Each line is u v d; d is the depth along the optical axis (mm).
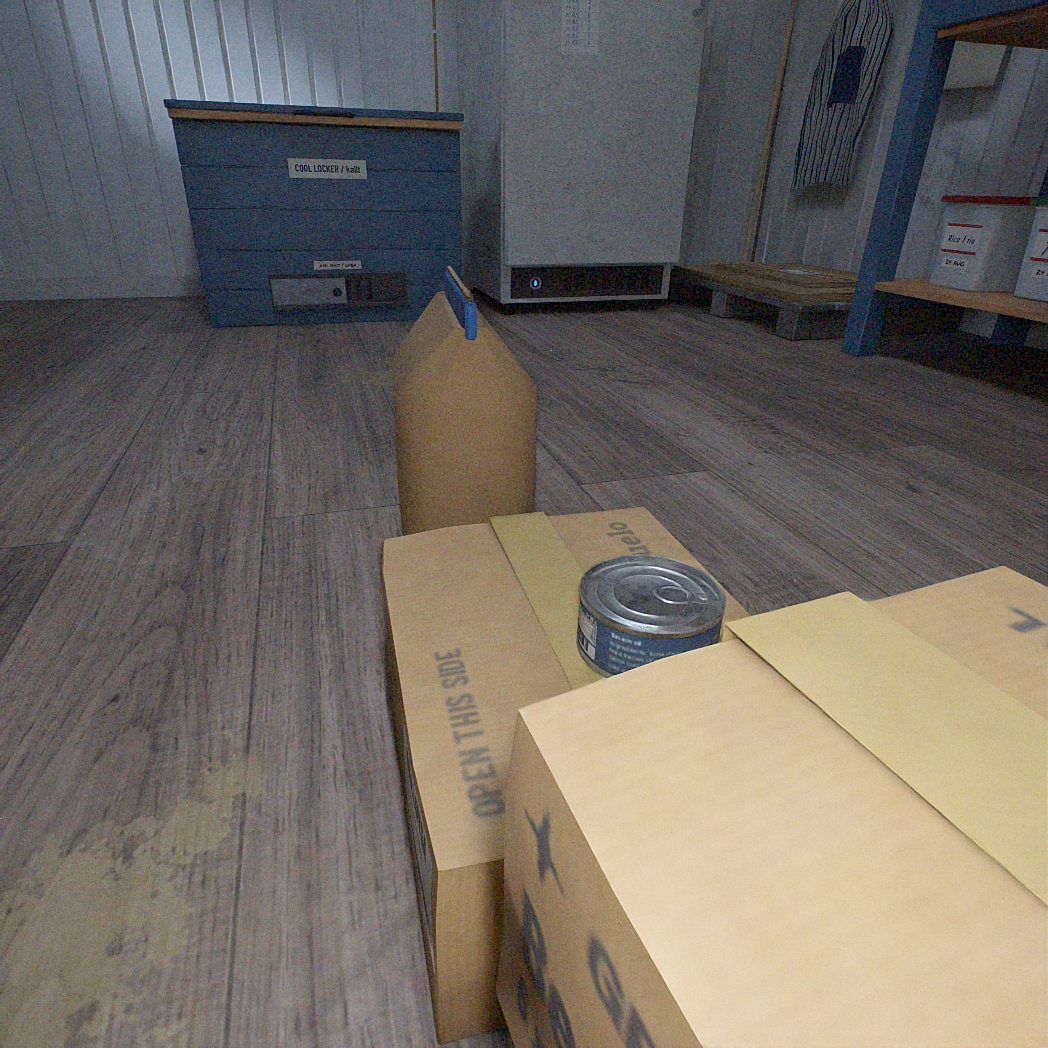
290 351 1633
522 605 448
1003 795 141
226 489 909
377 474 965
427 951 356
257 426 1140
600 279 2133
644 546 527
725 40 2500
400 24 2188
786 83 2616
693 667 182
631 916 120
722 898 123
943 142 2021
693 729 161
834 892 123
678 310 2269
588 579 410
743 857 130
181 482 927
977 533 834
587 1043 148
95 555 746
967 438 1153
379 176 1823
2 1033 331
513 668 390
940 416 1262
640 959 118
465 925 295
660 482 958
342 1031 335
